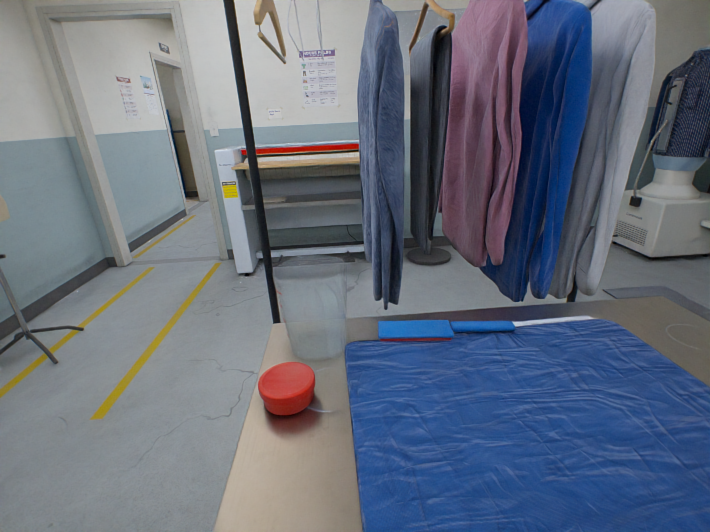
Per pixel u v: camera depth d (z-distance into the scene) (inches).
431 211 39.87
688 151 112.44
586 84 28.29
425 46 32.13
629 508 14.18
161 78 240.38
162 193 188.40
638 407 18.84
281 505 15.10
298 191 131.90
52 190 115.97
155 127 185.63
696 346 23.50
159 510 51.03
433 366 22.64
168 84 241.92
